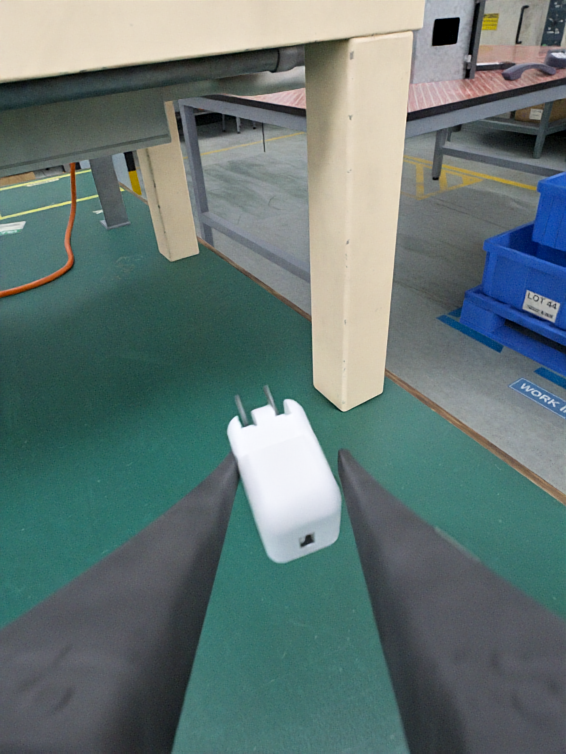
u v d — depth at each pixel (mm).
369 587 108
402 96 306
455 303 2028
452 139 4242
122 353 550
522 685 55
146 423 453
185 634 83
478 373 1651
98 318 618
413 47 1696
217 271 704
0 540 361
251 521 359
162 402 476
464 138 4243
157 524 104
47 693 53
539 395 1540
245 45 241
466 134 4354
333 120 307
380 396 461
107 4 203
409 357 1750
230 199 3323
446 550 91
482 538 335
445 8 1619
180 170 676
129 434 443
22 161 389
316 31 257
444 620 68
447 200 3021
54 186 1131
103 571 83
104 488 394
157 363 529
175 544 94
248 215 3045
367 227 346
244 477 162
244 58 345
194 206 3257
